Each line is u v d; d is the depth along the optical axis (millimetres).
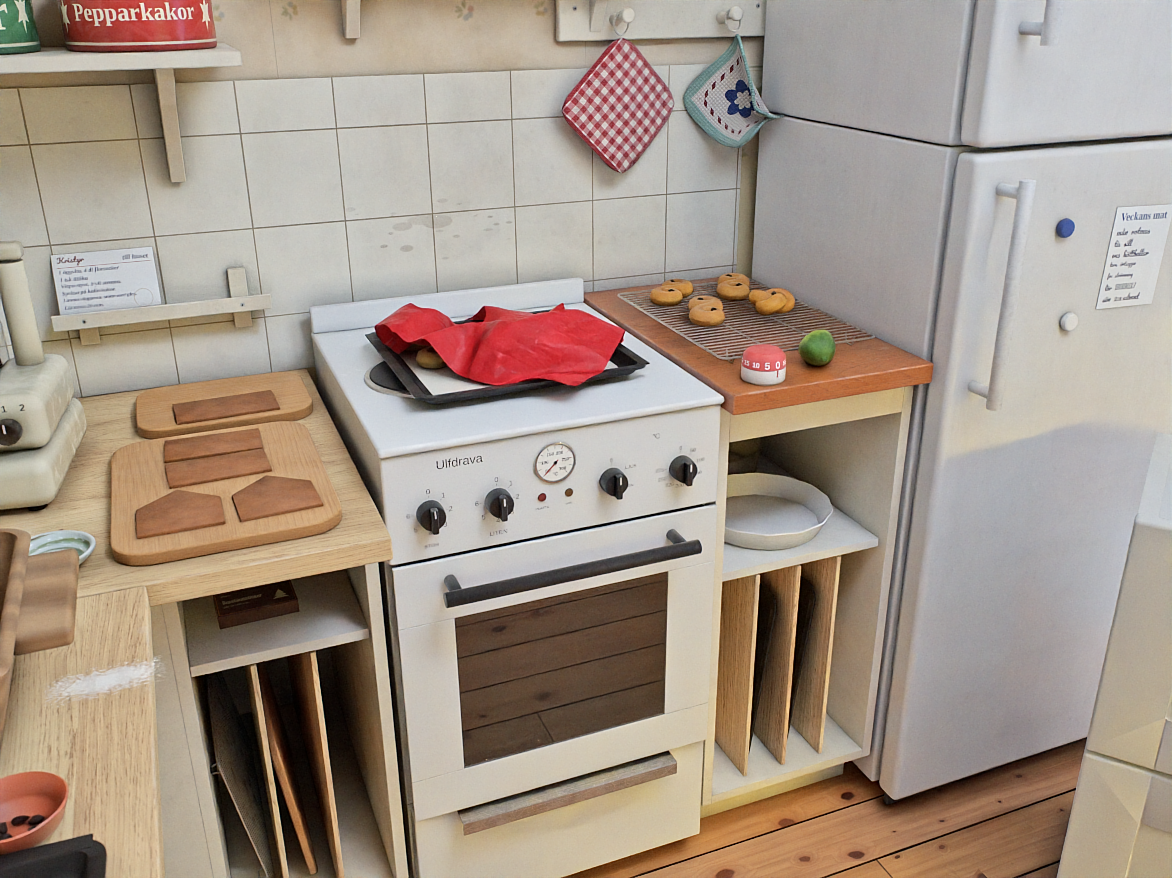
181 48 1440
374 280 1866
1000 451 1716
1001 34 1430
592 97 1848
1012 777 2060
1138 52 1530
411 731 1533
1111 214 1623
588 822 1747
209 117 1672
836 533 1824
